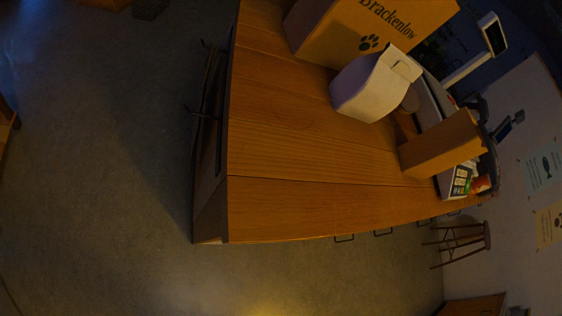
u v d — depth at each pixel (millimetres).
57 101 790
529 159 1135
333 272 1285
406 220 392
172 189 1036
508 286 1049
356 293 1296
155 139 1083
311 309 1112
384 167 417
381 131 465
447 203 537
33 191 576
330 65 456
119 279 719
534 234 943
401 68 319
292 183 295
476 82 4068
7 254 312
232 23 593
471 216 1750
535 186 1036
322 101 398
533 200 1039
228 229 231
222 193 270
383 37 377
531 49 2141
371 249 1512
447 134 354
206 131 712
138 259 813
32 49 670
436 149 372
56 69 813
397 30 355
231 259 1042
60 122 781
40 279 434
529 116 1122
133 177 950
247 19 403
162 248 897
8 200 428
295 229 270
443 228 1906
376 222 346
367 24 342
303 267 1208
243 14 405
